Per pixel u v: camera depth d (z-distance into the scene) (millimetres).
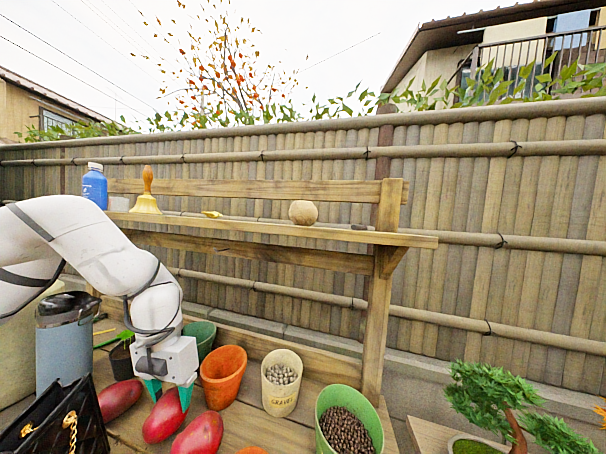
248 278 774
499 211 542
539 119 505
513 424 300
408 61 4414
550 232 512
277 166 717
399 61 4519
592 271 487
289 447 334
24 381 381
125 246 301
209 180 547
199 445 285
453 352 583
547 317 515
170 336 326
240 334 537
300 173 697
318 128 658
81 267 263
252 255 508
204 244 551
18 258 247
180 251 865
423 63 3915
